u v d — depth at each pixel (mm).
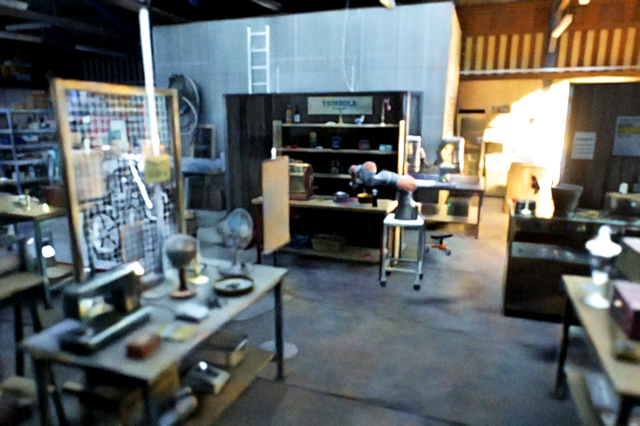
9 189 5701
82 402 2119
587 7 8871
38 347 1875
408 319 3856
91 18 12300
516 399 2768
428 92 7519
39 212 3926
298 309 4050
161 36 9125
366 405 2706
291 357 3232
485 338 3529
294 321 3813
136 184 7313
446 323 3784
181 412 2209
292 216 4982
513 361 3198
